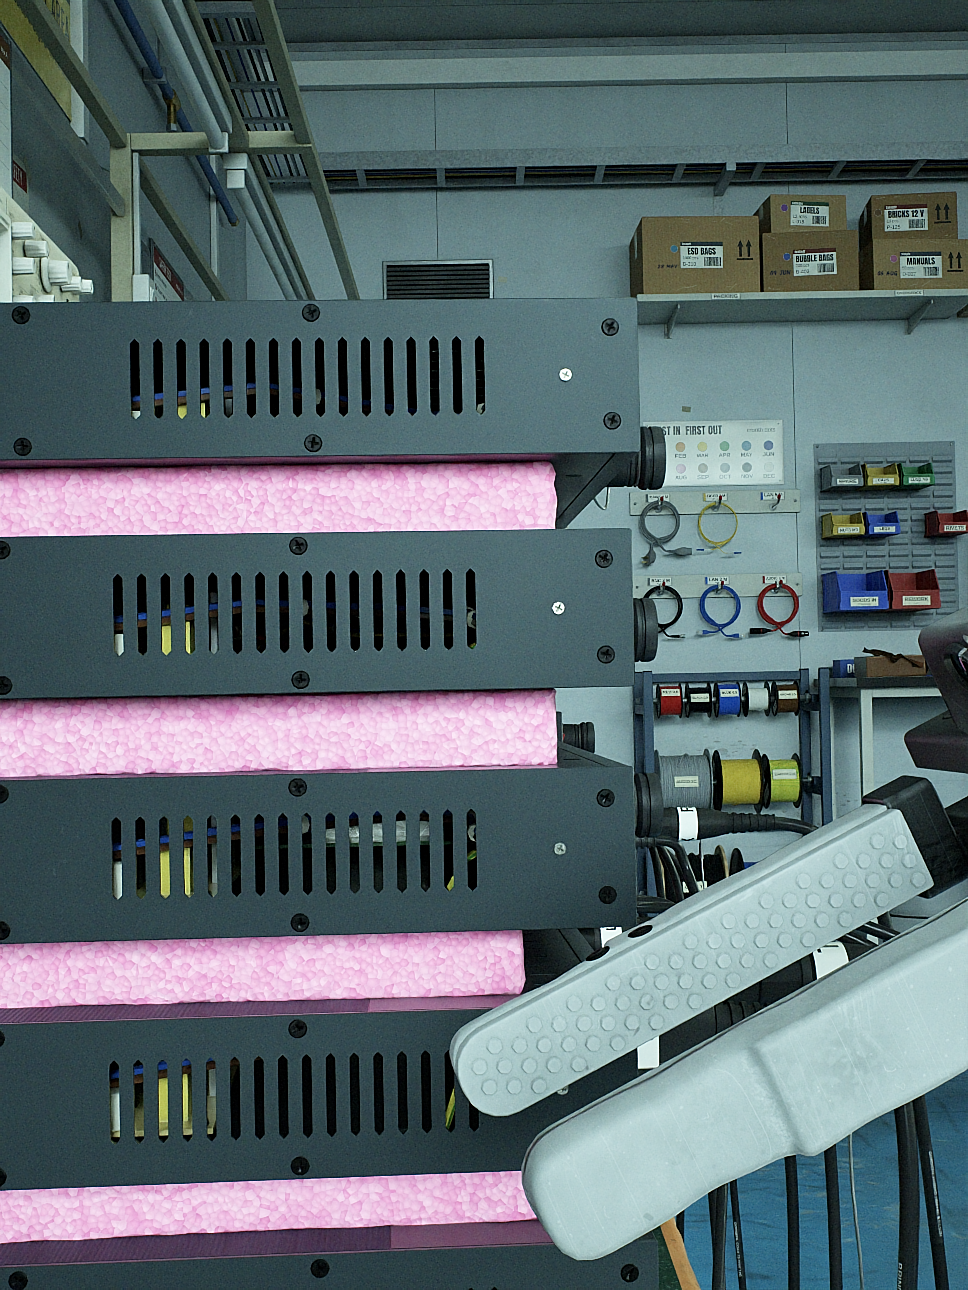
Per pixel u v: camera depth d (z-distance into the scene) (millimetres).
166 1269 406
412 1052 410
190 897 410
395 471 438
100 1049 405
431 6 4693
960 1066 217
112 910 409
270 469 437
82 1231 424
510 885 415
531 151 4691
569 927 415
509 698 433
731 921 289
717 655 4897
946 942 218
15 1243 421
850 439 4916
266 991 427
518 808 415
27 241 1009
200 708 430
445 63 4888
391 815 414
